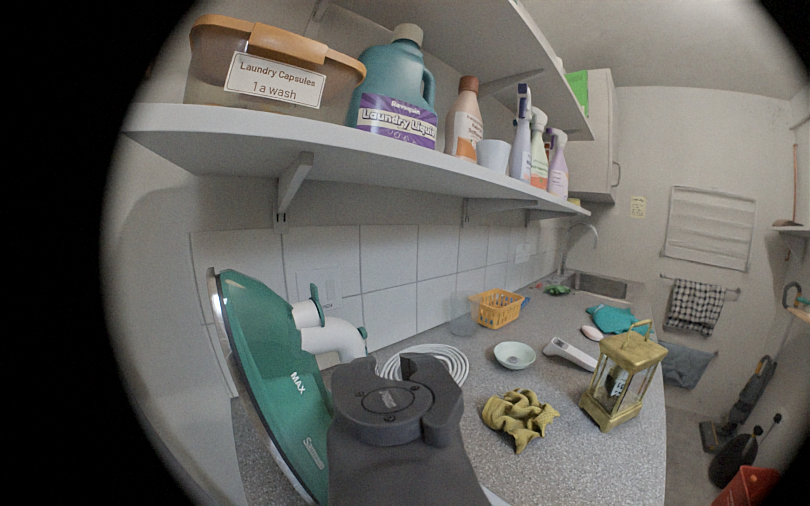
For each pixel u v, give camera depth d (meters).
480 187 0.385
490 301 0.799
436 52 0.433
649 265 1.298
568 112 0.692
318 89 0.147
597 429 0.297
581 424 0.313
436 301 0.635
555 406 0.362
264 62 0.100
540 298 0.961
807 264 0.491
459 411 0.090
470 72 0.522
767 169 0.707
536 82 0.539
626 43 0.804
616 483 0.192
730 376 0.904
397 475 0.052
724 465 0.488
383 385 0.103
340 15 0.263
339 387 0.095
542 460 0.249
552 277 1.236
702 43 0.558
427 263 0.585
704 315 1.016
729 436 0.681
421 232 0.552
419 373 0.121
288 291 0.322
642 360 0.267
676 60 0.768
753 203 0.808
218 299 0.099
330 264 0.382
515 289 1.038
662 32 0.625
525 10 0.742
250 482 0.123
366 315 0.461
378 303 0.483
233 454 0.206
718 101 0.832
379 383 0.105
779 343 0.615
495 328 0.660
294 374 0.142
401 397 0.092
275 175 0.252
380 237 0.463
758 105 0.647
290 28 0.209
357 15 0.287
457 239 0.663
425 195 0.547
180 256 0.171
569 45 0.958
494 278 0.868
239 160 0.145
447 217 0.622
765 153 0.696
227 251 0.231
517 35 0.357
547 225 1.254
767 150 0.681
